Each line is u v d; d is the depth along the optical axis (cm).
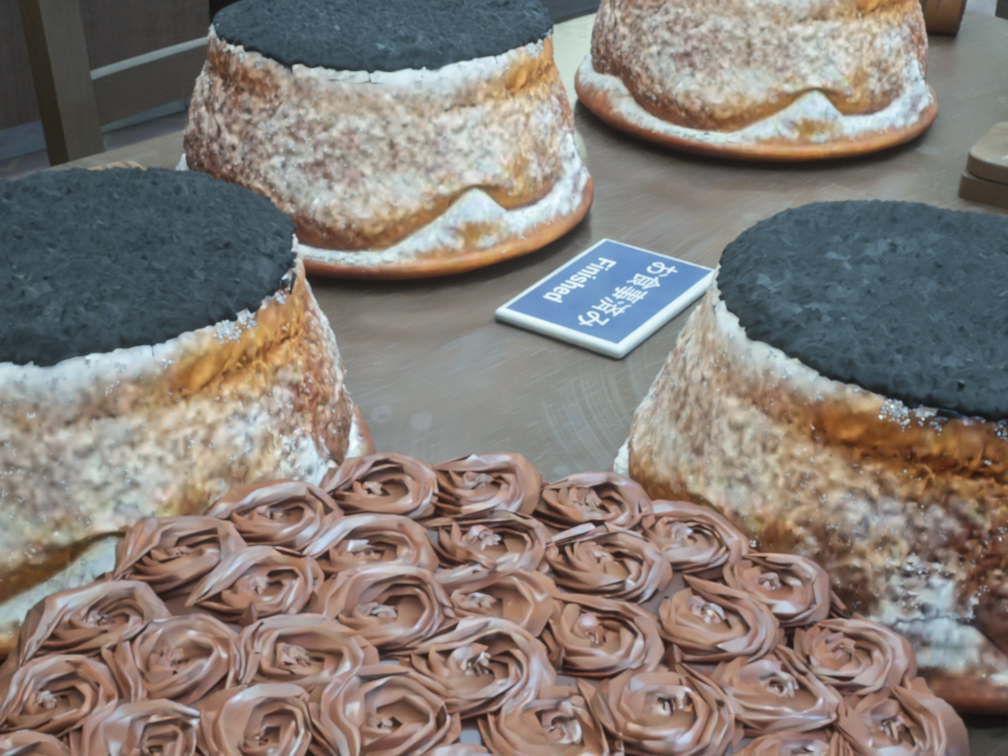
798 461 54.5
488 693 44.4
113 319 54.6
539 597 48.6
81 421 53.9
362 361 75.1
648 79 98.0
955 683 53.7
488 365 75.1
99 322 54.2
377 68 79.2
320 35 81.2
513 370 74.8
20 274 57.7
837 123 96.3
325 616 47.2
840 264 59.8
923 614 53.4
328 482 53.4
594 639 47.0
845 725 44.2
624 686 44.7
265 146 81.1
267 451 57.8
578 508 52.6
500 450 68.8
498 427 70.4
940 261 60.1
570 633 46.8
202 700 44.2
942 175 96.8
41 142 287.1
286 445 58.8
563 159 86.1
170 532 50.8
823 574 50.5
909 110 99.1
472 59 80.4
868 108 97.4
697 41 95.9
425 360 75.4
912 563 53.4
